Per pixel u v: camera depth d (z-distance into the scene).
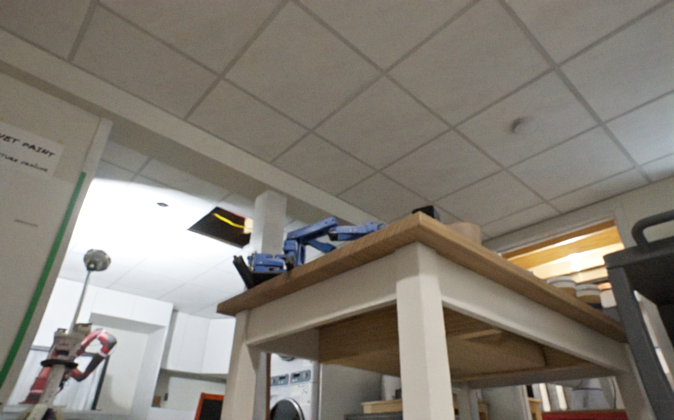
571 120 2.497
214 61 2.172
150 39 2.067
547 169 2.918
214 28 2.005
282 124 2.567
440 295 0.729
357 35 2.020
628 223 3.060
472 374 1.388
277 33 2.020
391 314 1.086
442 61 2.143
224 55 2.138
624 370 1.260
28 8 1.959
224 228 4.651
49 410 2.694
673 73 2.202
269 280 0.996
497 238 3.814
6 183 1.917
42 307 1.832
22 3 1.943
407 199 3.286
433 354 0.658
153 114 2.439
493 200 3.277
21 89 2.100
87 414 3.623
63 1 1.916
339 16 1.936
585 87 2.276
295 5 1.894
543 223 3.542
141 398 5.321
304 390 3.804
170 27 2.006
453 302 0.767
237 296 1.089
